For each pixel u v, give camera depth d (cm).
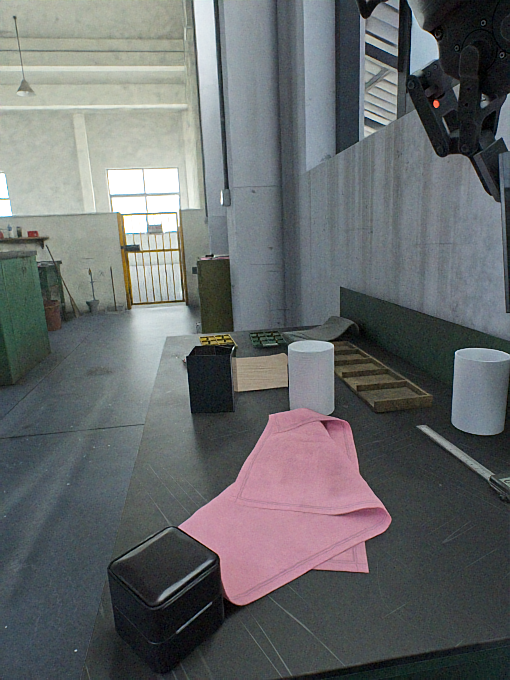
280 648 31.3
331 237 149.6
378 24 376.1
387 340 106.0
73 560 153.5
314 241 170.6
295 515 45.6
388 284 108.5
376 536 42.3
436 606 34.2
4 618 130.9
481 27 23.8
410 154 93.1
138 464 58.1
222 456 59.1
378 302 109.5
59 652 119.2
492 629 32.0
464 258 77.4
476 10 23.5
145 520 46.4
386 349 106.9
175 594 29.9
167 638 29.4
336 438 62.4
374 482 51.3
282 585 36.8
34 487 201.1
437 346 83.9
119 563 32.6
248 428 67.3
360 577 37.4
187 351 114.8
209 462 57.7
